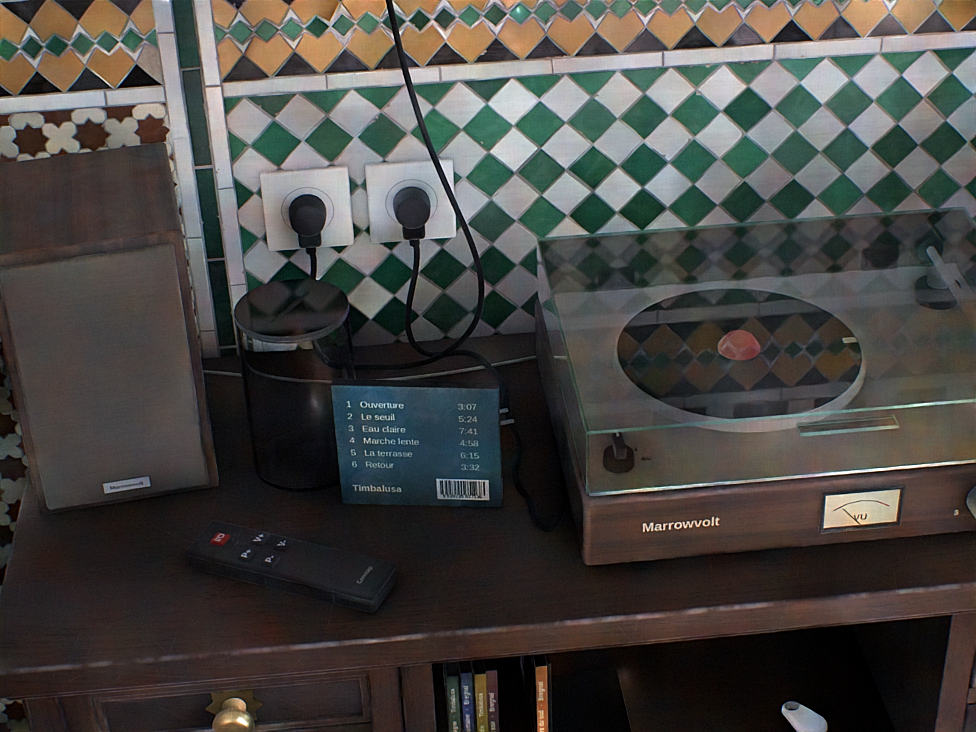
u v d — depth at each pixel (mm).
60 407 1422
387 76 1564
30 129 1557
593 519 1360
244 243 1642
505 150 1616
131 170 1469
